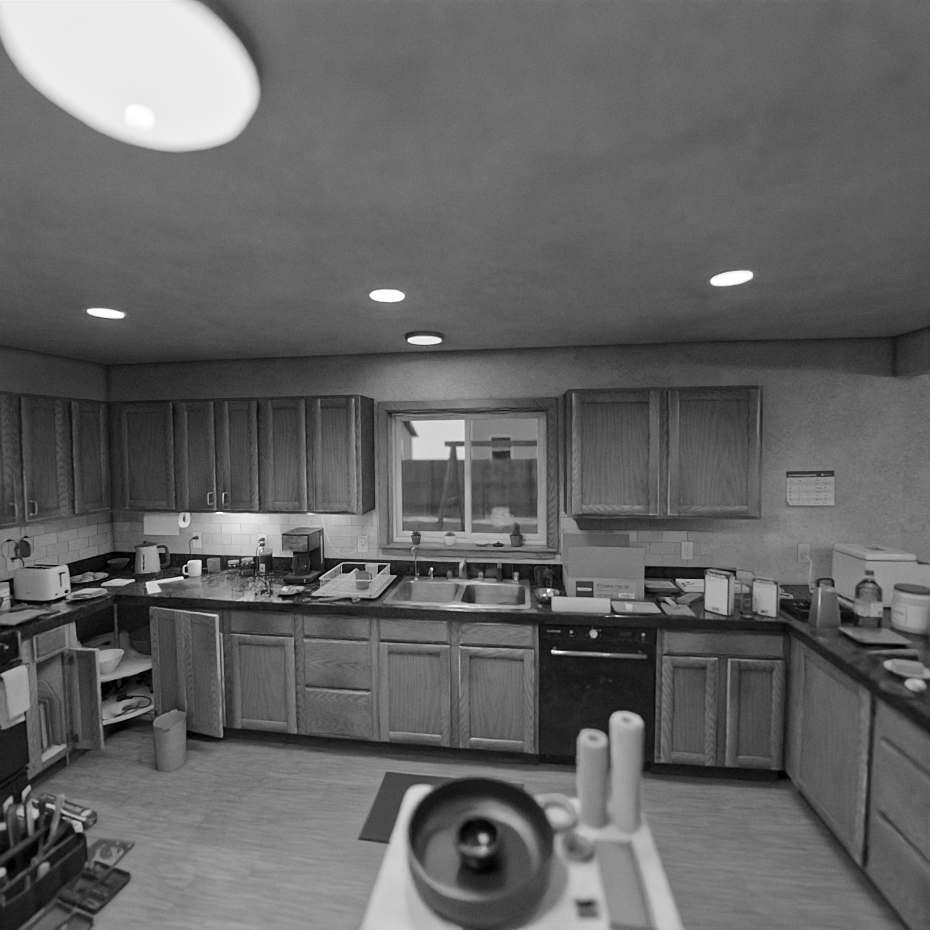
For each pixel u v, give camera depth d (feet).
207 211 3.982
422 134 3.024
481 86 2.611
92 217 4.032
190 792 7.801
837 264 5.272
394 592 9.178
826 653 6.458
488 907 3.183
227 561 11.062
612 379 9.736
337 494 9.560
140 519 11.374
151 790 7.835
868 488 9.130
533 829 4.027
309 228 4.338
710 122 2.909
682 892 5.952
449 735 8.359
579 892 3.544
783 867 6.261
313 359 10.620
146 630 10.392
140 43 1.965
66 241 4.492
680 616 7.772
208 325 7.789
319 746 9.035
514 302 6.717
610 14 2.157
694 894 5.919
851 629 6.946
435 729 8.416
